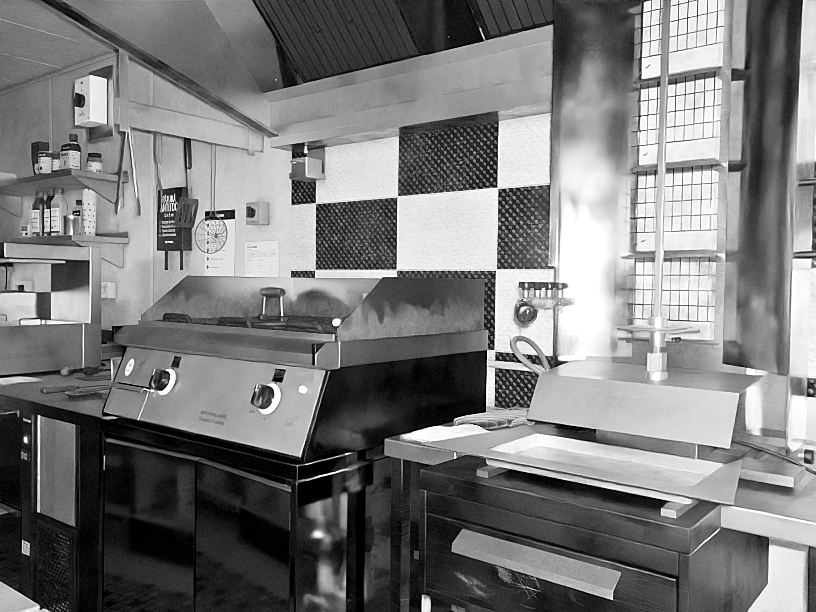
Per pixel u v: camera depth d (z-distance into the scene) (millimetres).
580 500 1193
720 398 1315
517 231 2188
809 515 1139
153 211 3425
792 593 1745
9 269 4339
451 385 1903
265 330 1715
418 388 1791
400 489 1647
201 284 2220
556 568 1174
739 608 1292
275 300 2452
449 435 1647
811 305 1702
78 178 3410
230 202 3065
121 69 2262
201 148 3185
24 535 2366
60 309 3175
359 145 2588
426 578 1370
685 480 1271
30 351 2837
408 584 1674
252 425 1620
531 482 1297
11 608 336
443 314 1886
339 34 2316
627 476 1180
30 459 2304
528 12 1956
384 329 1701
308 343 1558
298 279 2494
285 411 1574
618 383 1439
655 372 1436
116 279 3642
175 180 3312
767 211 1437
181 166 3281
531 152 2155
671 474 1310
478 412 2009
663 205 1440
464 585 1316
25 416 2354
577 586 1140
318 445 1526
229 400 1697
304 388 1554
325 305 2413
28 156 4215
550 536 1208
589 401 1453
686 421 1327
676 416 1341
